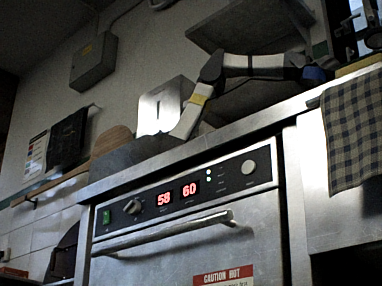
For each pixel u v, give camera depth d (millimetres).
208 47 1961
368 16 1167
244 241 933
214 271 964
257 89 1715
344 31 1788
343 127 751
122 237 1201
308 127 882
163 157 1140
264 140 973
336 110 768
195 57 2310
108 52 2796
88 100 2922
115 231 1228
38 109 3401
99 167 1443
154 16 2688
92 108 2857
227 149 1114
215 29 1924
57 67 3395
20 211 3106
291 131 924
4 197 3363
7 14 3192
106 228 1256
